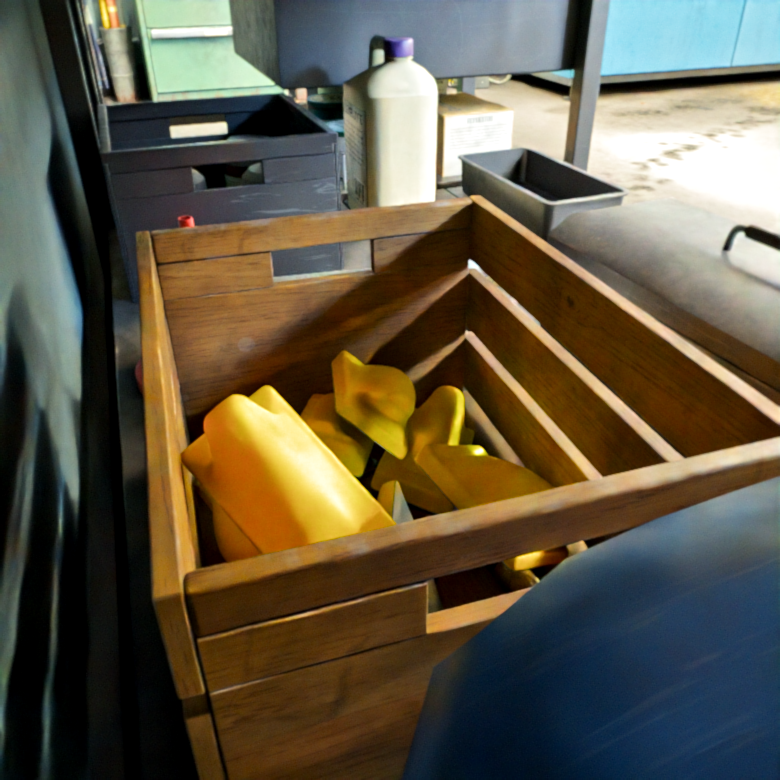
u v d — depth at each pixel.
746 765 0.096
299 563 0.269
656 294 0.662
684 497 0.318
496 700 0.110
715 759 0.097
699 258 0.684
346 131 1.231
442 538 0.283
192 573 0.264
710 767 0.096
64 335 0.789
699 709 0.103
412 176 1.161
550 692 0.110
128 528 0.603
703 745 0.098
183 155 0.905
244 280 0.614
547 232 1.147
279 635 0.283
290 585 0.271
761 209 1.919
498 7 1.323
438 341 0.708
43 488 0.526
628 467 0.474
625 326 0.450
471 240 0.661
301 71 1.262
